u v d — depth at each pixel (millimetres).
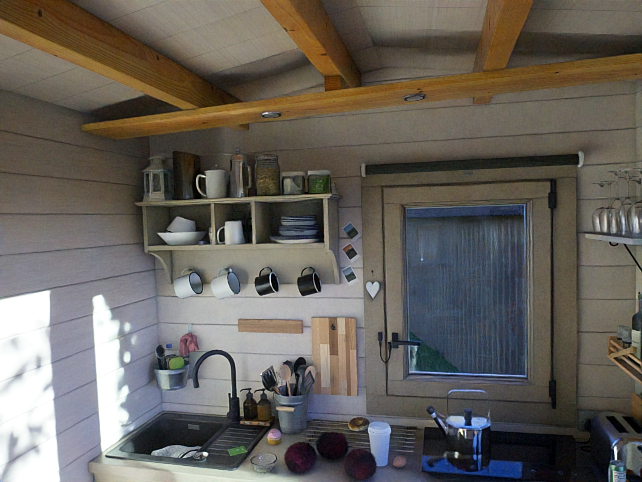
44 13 1129
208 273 2448
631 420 1824
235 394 2374
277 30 1626
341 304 2310
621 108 1984
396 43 1872
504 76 1615
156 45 1560
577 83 1747
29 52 1433
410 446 2033
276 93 2292
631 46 1638
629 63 1531
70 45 1211
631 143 1983
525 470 1728
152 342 2495
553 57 1835
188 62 1742
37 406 1769
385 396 2266
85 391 2011
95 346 2082
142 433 2282
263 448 2098
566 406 2082
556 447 1878
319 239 2134
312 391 2368
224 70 1885
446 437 1936
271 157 2139
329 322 2300
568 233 2043
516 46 1766
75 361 1959
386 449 1910
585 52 1745
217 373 2483
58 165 1891
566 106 2033
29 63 1502
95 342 2079
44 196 1820
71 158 1960
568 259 2048
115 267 2220
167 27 1456
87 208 2048
